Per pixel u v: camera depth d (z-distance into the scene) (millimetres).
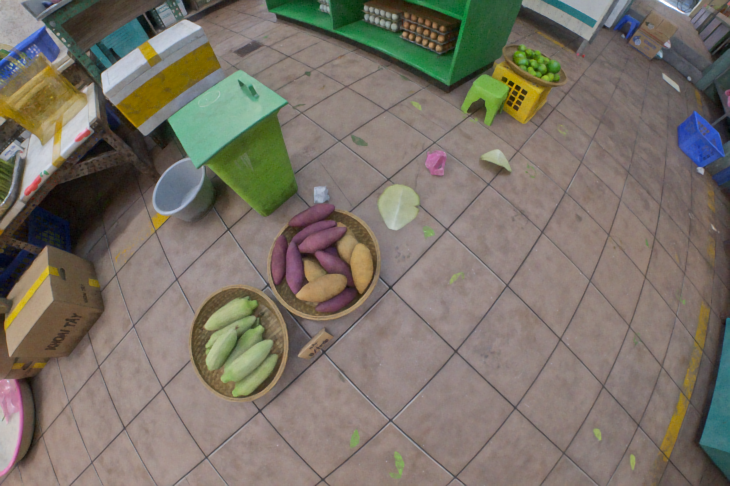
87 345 686
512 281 805
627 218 905
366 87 1161
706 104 1566
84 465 504
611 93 1313
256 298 771
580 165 1007
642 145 1114
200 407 647
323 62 1266
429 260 833
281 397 676
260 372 619
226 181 621
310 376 702
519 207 910
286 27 1504
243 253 842
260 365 627
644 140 1137
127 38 1396
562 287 793
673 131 1230
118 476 512
